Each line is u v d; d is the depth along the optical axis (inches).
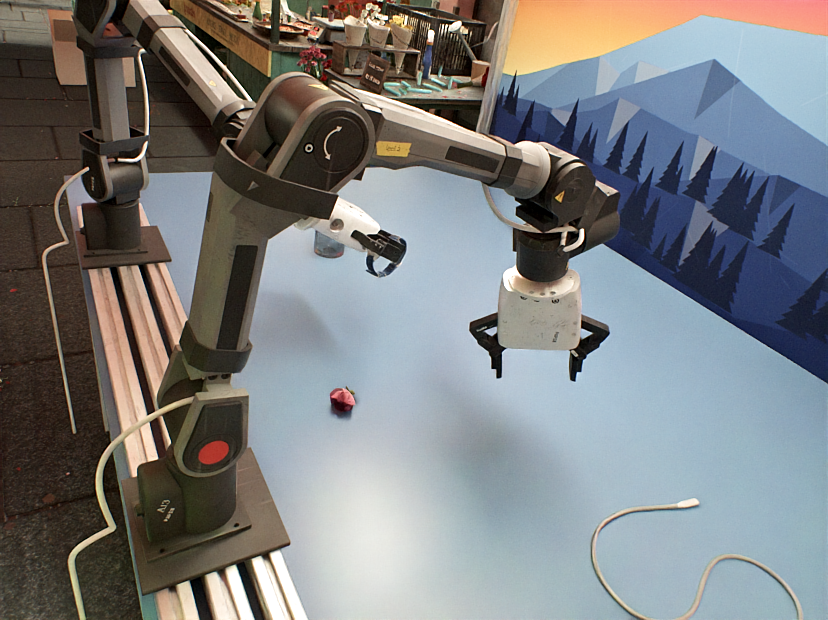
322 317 39.58
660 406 36.95
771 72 42.96
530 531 27.16
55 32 173.31
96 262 38.36
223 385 19.80
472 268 49.36
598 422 34.66
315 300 41.26
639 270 54.37
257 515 23.94
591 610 24.23
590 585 25.23
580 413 35.12
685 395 38.40
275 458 28.51
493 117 70.36
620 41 53.69
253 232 17.42
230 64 165.14
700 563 27.12
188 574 21.37
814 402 40.07
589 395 36.78
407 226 54.70
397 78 116.08
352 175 17.40
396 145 18.39
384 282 44.98
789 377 42.34
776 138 43.26
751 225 45.67
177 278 40.91
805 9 40.54
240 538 22.94
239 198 16.43
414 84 114.32
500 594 24.21
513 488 29.24
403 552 25.18
